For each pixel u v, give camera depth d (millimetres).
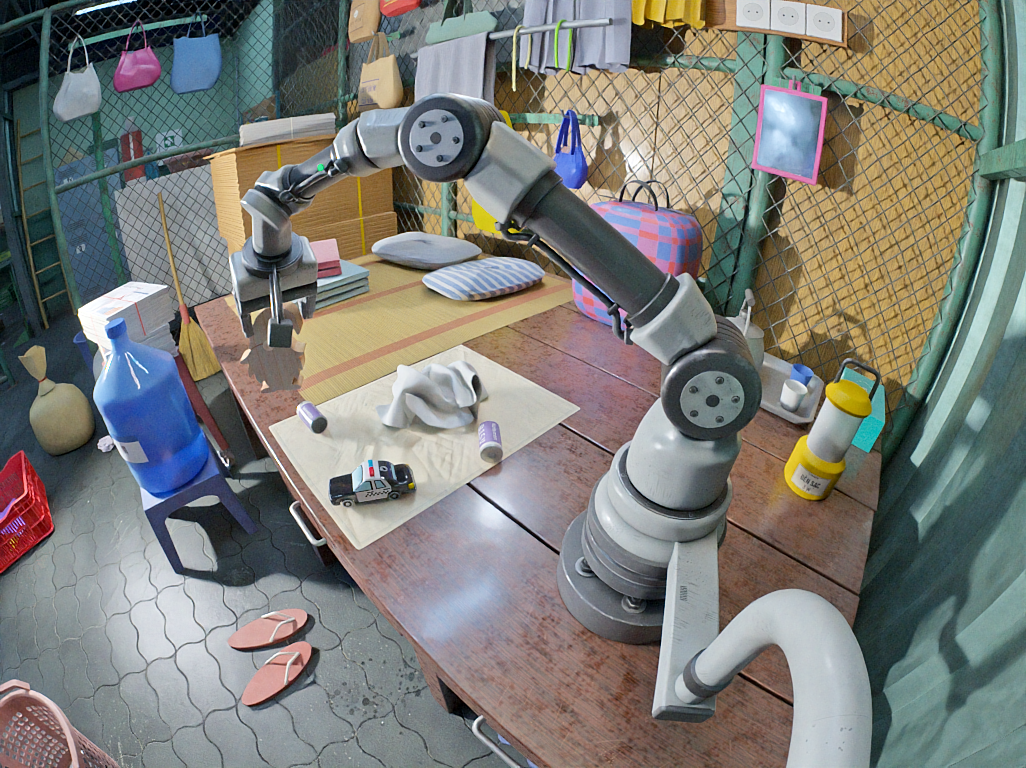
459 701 779
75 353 2132
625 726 308
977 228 465
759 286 980
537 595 441
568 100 1141
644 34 886
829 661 86
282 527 1203
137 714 580
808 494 543
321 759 641
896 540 542
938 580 337
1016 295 295
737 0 609
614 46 823
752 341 788
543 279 1302
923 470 575
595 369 859
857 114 607
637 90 937
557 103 1120
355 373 809
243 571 1042
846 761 54
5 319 2954
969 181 442
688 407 287
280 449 621
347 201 1610
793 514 527
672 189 1048
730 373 265
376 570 458
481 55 1050
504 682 353
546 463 626
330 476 580
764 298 981
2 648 491
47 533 922
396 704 789
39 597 718
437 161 259
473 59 1071
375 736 713
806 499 550
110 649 699
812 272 858
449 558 480
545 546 500
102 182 1266
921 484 509
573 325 1032
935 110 438
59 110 829
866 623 458
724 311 1047
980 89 319
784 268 910
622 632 375
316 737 685
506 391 780
